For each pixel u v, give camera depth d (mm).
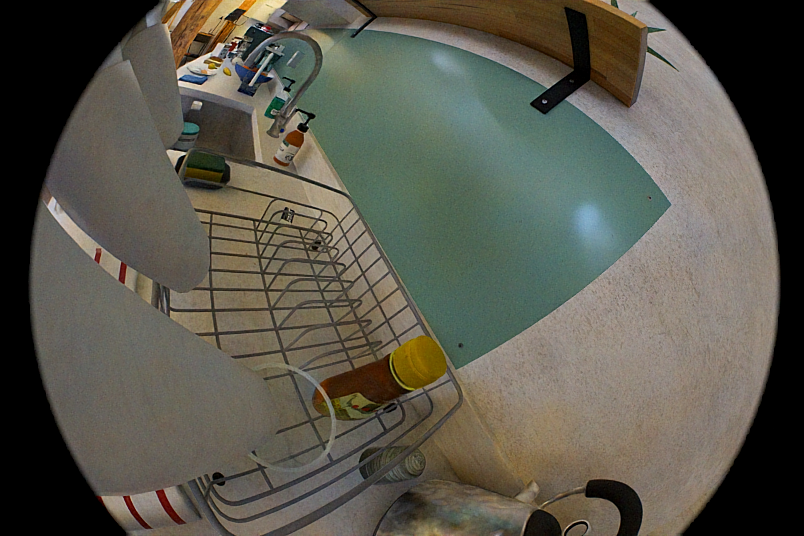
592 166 224
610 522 131
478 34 286
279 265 353
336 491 190
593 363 232
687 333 141
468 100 320
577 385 242
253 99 691
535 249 281
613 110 183
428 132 367
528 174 280
